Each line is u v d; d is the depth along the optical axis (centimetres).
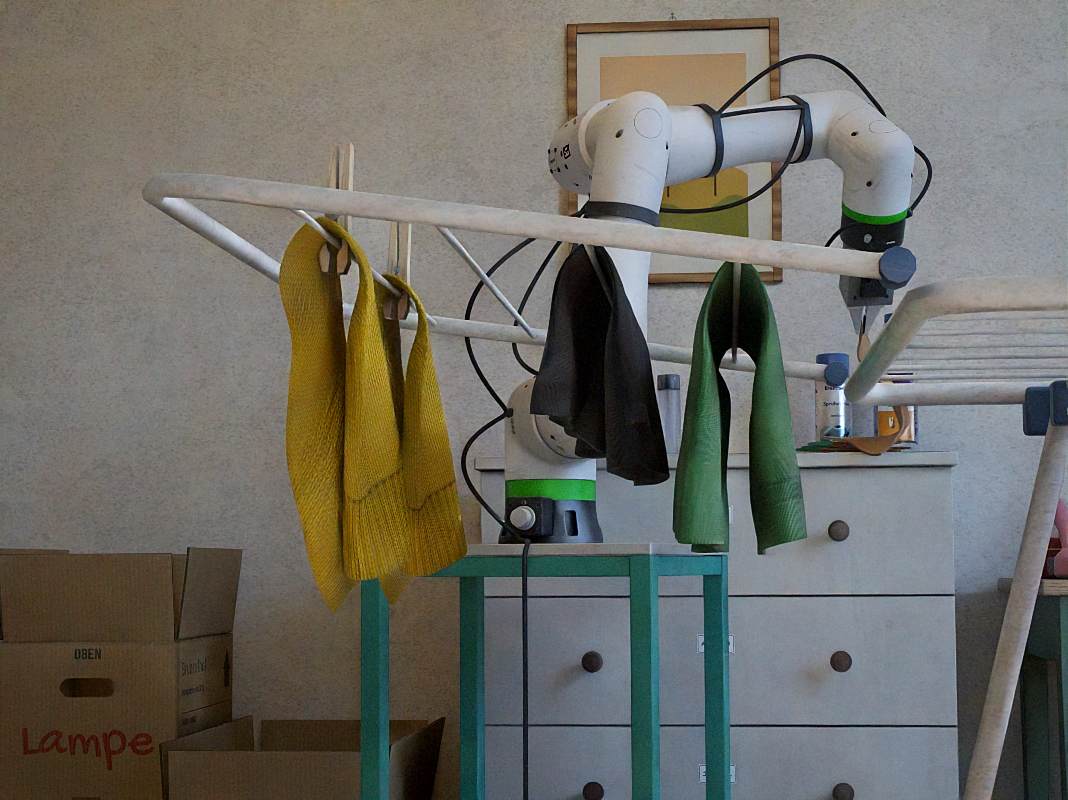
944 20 374.3
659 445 124.8
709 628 303.5
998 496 366.3
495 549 277.9
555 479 290.1
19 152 389.2
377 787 281.5
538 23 381.6
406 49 383.6
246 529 379.0
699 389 95.9
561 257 377.5
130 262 385.3
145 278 384.8
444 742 372.2
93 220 386.7
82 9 390.3
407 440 126.8
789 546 321.2
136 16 389.2
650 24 377.8
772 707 319.5
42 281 386.7
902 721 317.4
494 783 322.6
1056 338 367.6
